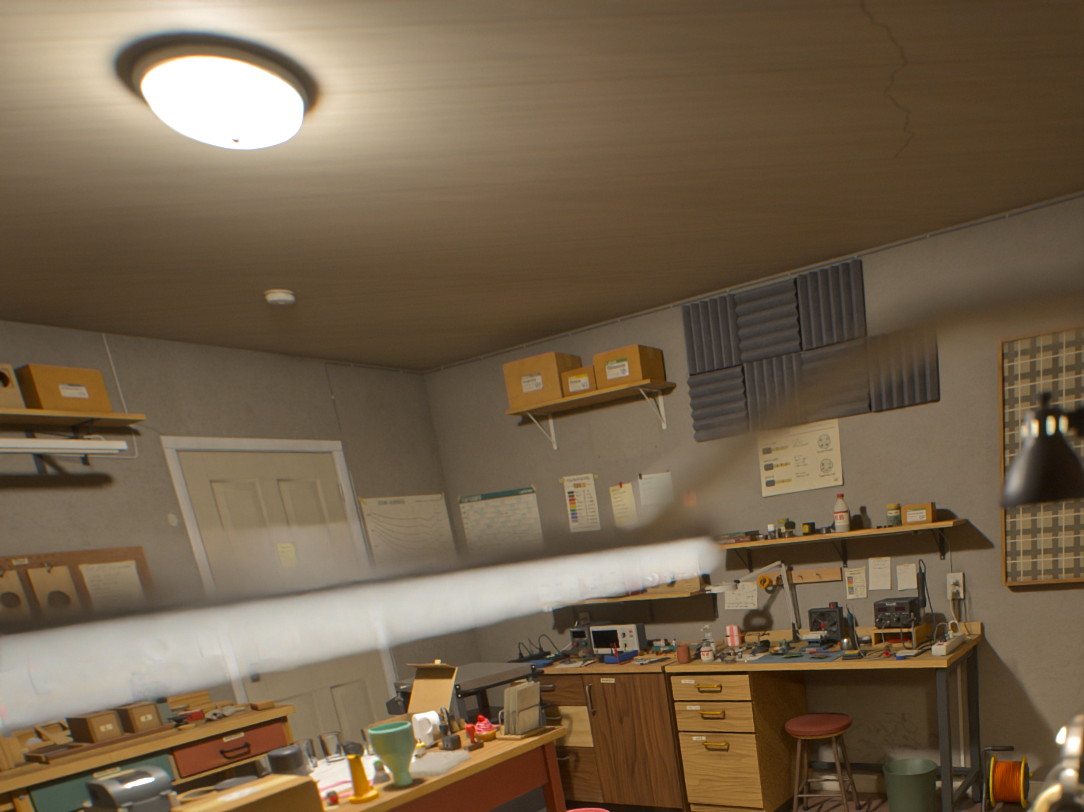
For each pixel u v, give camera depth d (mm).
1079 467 1172
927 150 2570
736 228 3058
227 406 3844
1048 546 3455
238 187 2278
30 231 2397
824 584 4034
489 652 5218
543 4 1656
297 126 1877
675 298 3897
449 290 3384
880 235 3333
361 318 3626
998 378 3347
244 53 1681
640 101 2074
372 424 4518
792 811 4104
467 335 4120
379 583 215
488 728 2497
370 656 4560
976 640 3660
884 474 3742
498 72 1875
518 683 4359
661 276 3532
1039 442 1178
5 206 2229
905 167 2681
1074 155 2747
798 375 3754
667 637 4556
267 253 2769
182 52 1641
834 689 4178
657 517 301
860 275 3522
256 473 3975
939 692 3318
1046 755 3779
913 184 2834
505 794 2423
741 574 4229
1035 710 3742
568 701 4234
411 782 2136
